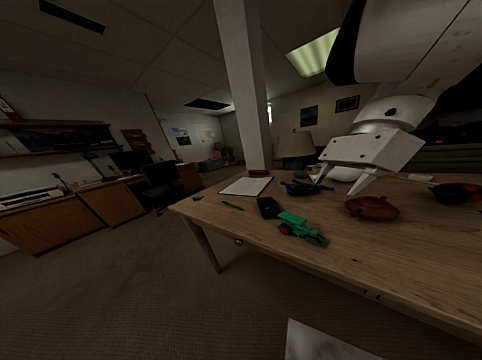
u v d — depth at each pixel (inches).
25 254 54.30
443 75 6.15
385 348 19.60
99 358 22.71
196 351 21.93
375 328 21.63
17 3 31.51
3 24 35.49
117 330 26.07
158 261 41.21
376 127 8.53
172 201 78.05
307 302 26.16
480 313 6.28
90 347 24.22
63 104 62.41
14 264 49.27
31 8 32.86
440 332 20.32
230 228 15.12
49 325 28.53
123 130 80.60
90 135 70.35
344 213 14.87
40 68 52.73
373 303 24.64
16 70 51.98
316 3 42.25
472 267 8.13
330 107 119.00
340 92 110.72
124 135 80.10
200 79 79.41
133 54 52.43
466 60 5.32
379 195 17.45
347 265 9.29
